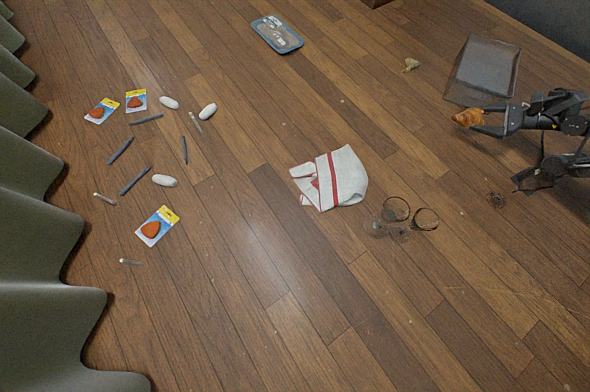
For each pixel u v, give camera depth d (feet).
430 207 2.418
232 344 1.901
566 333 1.978
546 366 1.880
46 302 1.464
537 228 2.348
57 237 1.944
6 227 1.602
